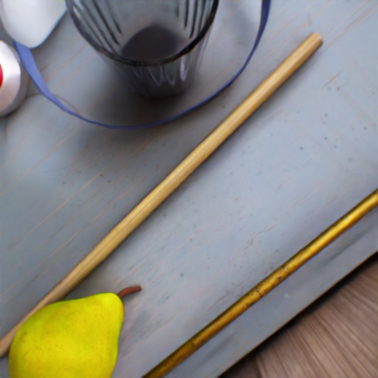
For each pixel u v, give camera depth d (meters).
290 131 0.236
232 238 0.243
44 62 0.224
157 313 0.248
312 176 0.240
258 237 0.244
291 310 0.252
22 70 0.217
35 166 0.231
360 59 0.232
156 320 0.248
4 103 0.214
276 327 0.253
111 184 0.235
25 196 0.234
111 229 0.239
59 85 0.226
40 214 0.236
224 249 0.244
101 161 0.233
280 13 0.226
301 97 0.234
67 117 0.229
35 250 0.238
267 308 0.251
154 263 0.243
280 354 0.249
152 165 0.235
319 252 0.247
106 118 0.230
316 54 0.230
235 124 0.223
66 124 0.229
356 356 0.202
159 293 0.246
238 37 0.227
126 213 0.238
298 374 0.221
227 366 0.255
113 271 0.243
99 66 0.225
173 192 0.238
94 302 0.218
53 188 0.234
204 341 0.232
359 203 0.230
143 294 0.245
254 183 0.239
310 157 0.239
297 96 0.233
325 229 0.245
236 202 0.240
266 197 0.241
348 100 0.235
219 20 0.225
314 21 0.228
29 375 0.178
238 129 0.234
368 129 0.238
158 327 0.249
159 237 0.241
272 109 0.234
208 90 0.230
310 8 0.227
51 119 0.228
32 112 0.227
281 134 0.236
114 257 0.241
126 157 0.233
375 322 0.213
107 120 0.230
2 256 0.238
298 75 0.232
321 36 0.229
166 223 0.240
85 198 0.236
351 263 0.249
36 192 0.234
